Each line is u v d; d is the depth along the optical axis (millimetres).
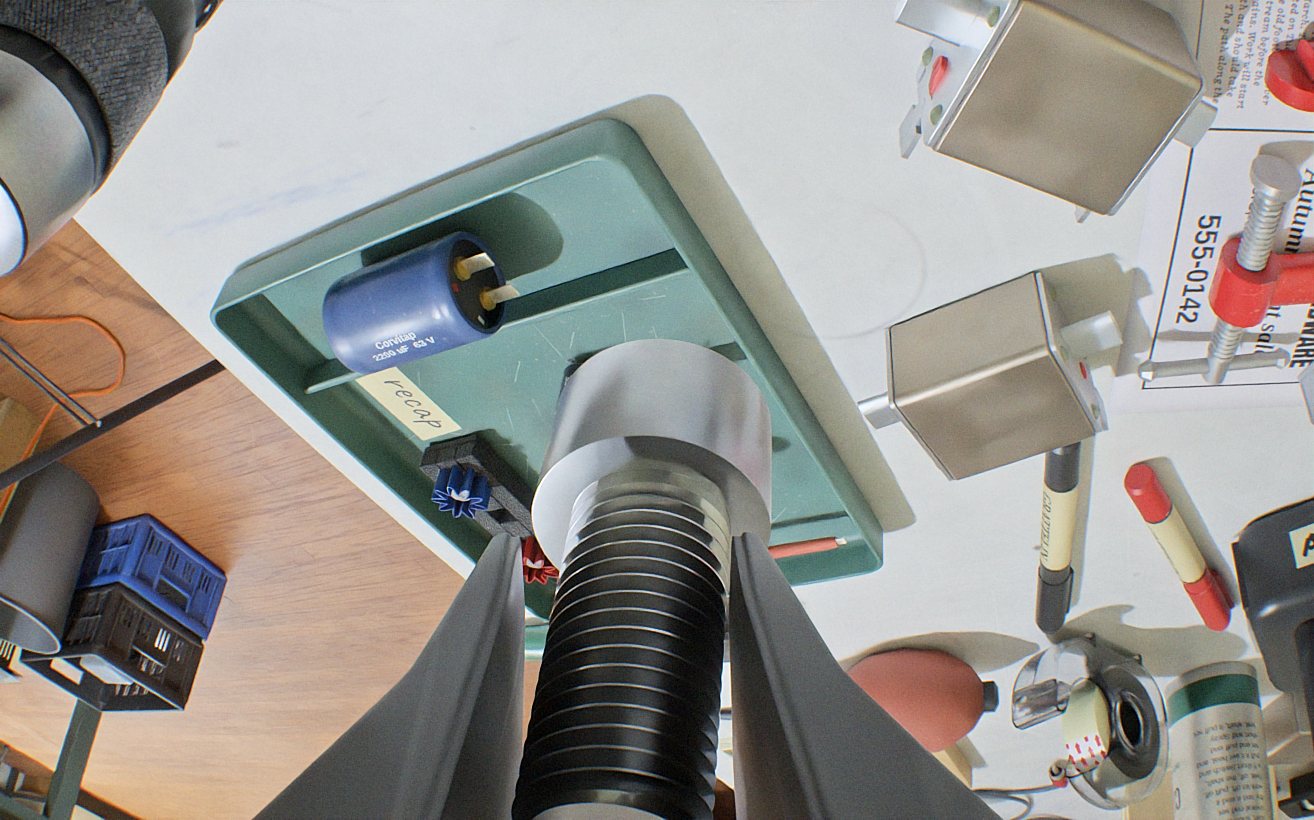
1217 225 257
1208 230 259
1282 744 472
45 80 164
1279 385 302
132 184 292
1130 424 327
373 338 284
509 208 284
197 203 296
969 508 373
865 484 368
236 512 1958
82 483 1940
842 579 421
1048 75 199
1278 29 207
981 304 286
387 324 281
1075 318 293
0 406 1744
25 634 1897
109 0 179
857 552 387
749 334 297
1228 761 424
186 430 1754
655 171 263
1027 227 269
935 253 281
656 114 257
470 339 282
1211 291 265
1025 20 190
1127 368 306
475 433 366
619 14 235
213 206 297
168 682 1949
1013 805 640
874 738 81
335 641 2378
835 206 273
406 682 89
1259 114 227
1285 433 320
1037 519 374
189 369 1612
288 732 3013
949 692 435
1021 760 571
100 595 1919
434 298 273
